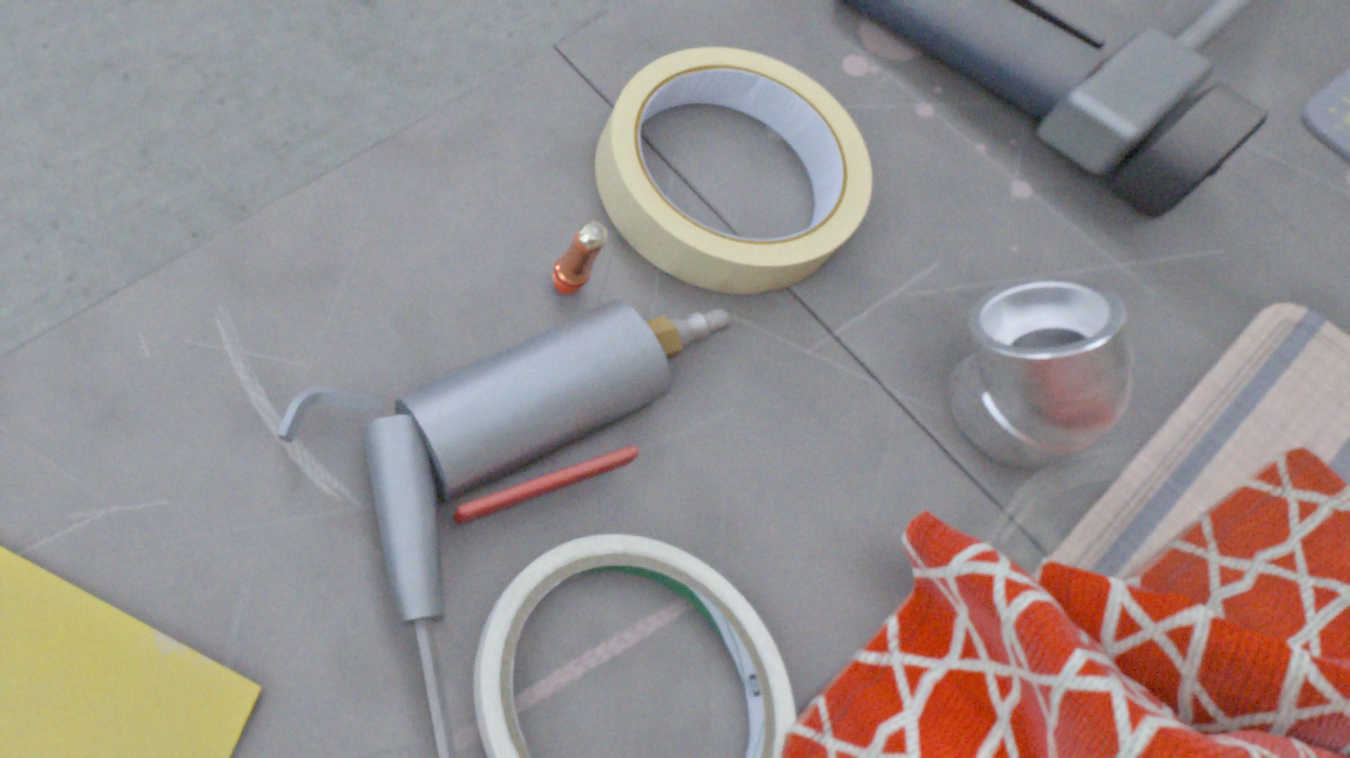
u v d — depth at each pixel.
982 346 0.362
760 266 0.394
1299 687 0.304
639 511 0.372
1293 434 0.390
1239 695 0.316
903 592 0.362
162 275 0.411
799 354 0.403
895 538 0.371
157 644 0.340
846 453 0.385
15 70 1.558
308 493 0.372
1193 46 0.449
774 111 0.445
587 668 0.347
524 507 0.372
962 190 0.441
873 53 0.474
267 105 1.542
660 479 0.378
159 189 1.469
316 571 0.359
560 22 1.634
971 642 0.340
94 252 1.419
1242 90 0.471
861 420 0.391
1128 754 0.276
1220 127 0.397
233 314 0.404
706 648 0.351
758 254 0.395
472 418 0.357
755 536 0.369
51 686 0.336
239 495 0.371
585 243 0.380
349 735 0.335
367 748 0.334
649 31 0.476
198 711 0.332
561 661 0.348
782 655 0.351
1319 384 0.400
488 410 0.358
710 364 0.400
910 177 0.443
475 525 0.368
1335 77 0.476
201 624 0.350
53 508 0.366
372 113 1.541
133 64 1.570
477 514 0.354
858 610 0.358
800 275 0.409
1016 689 0.326
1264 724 0.315
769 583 0.362
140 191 1.466
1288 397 0.397
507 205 0.430
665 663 0.348
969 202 0.438
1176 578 0.356
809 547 0.368
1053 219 0.435
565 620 0.354
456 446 0.353
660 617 0.355
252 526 0.366
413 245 0.420
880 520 0.373
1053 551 0.368
